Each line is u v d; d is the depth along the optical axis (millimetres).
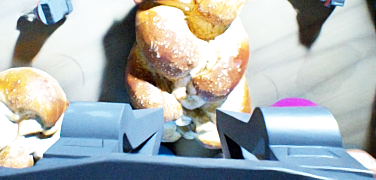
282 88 386
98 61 390
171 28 301
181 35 301
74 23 377
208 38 324
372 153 407
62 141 96
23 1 372
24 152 370
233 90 343
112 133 96
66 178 58
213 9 297
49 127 373
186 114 344
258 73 382
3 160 363
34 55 393
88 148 90
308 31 362
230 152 133
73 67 395
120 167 55
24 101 349
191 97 335
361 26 357
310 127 86
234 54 305
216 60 309
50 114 354
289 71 379
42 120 363
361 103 386
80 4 369
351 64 371
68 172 57
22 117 369
